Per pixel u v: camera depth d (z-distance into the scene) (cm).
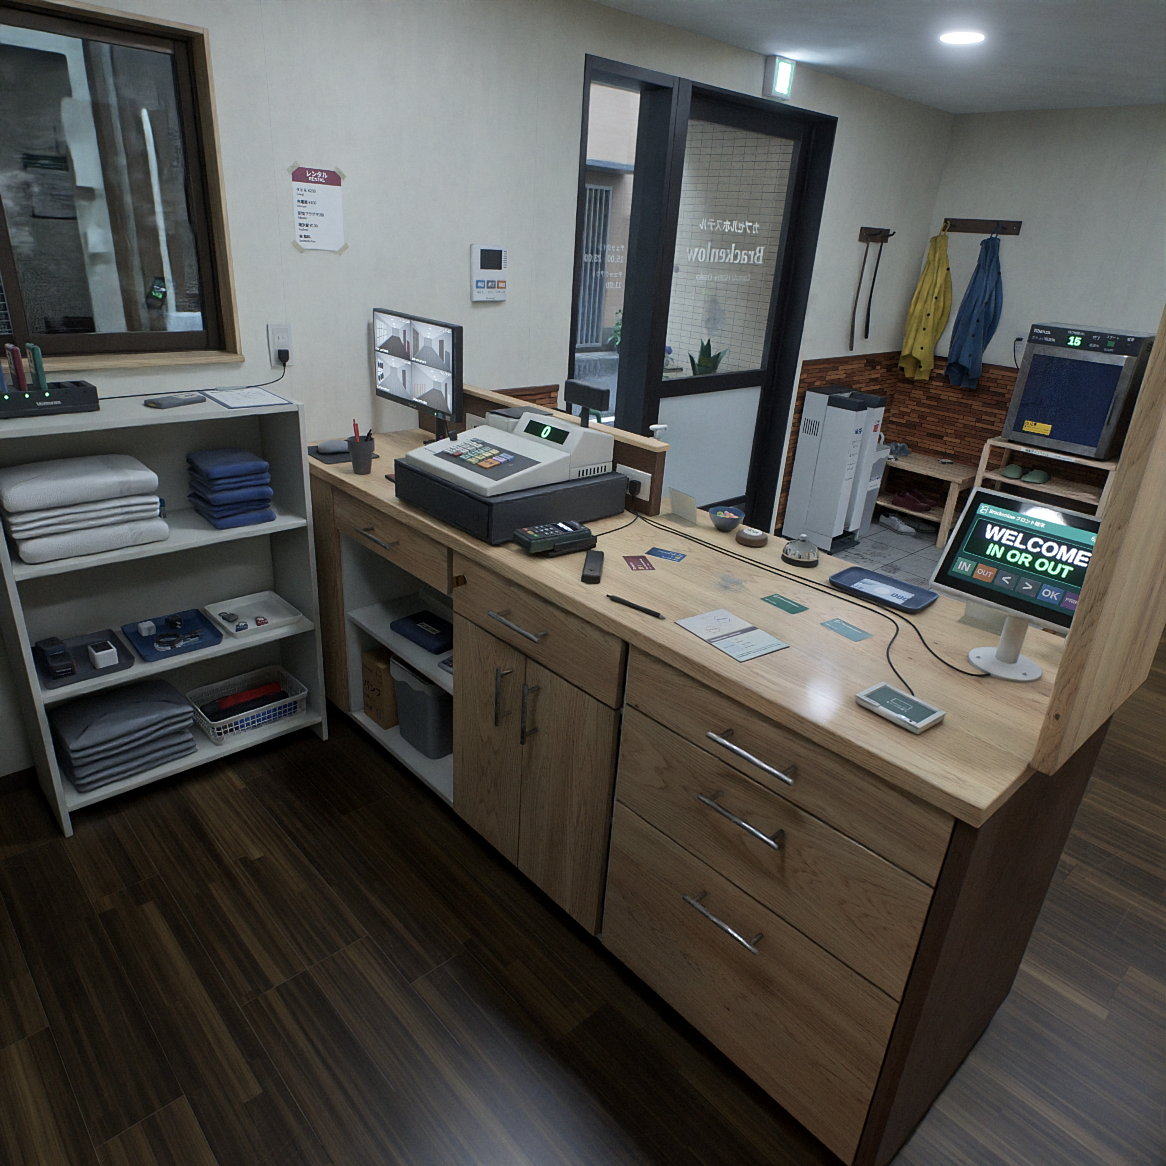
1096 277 418.5
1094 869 232.0
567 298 308.8
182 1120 153.1
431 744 239.0
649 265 336.4
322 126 229.5
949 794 111.5
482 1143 152.6
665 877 161.6
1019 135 429.2
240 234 224.4
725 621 154.9
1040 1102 167.3
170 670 249.9
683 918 160.5
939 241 456.2
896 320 481.1
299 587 249.2
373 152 241.5
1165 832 249.3
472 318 283.4
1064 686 110.8
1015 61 319.4
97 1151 147.4
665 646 145.3
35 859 209.8
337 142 233.6
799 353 424.9
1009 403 461.4
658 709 151.9
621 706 163.0
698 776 148.2
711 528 204.4
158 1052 164.8
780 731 131.8
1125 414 402.0
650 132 321.1
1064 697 111.1
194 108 214.6
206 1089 158.6
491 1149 151.7
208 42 204.4
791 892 138.1
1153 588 123.6
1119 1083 172.4
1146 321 407.5
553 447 198.7
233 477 221.5
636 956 174.8
